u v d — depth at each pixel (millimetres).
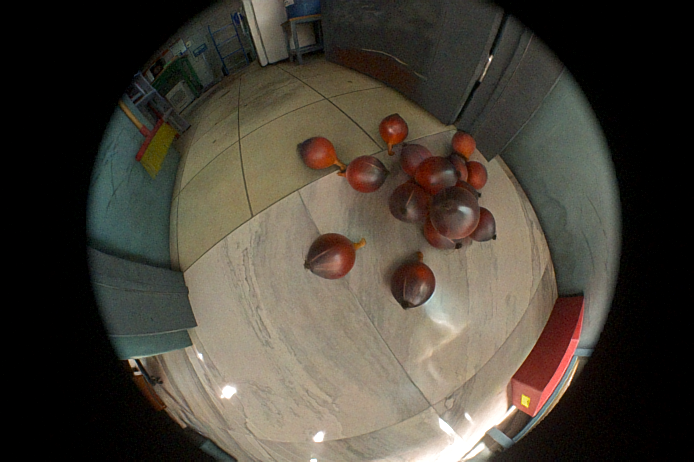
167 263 231
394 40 231
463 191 149
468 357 196
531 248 258
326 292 247
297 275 255
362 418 160
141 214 148
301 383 191
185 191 319
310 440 118
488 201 296
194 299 228
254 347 210
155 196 219
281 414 152
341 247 204
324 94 420
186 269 249
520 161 277
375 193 297
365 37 283
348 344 221
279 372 197
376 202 292
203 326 210
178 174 351
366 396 183
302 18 240
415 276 190
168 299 155
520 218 285
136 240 117
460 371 187
